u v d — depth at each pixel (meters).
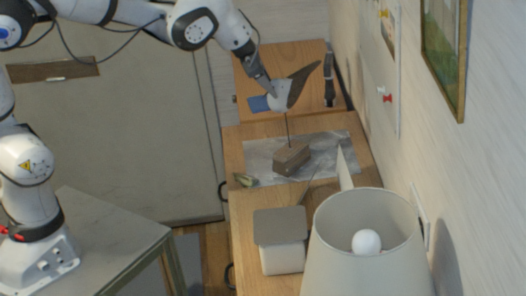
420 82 1.472
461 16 1.092
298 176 2.088
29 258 1.768
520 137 0.969
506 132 1.019
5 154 1.595
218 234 3.166
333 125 2.293
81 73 2.653
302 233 1.739
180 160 2.989
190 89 2.806
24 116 2.707
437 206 1.482
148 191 3.043
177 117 2.866
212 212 3.191
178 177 3.037
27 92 2.654
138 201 3.061
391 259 1.308
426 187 1.555
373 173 2.110
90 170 2.914
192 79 2.783
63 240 1.818
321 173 2.101
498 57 1.008
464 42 1.121
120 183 2.986
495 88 1.038
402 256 1.321
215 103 2.869
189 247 3.093
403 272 1.336
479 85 1.106
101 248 1.912
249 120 2.346
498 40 0.998
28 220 1.745
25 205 1.715
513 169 1.013
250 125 2.281
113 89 2.729
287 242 1.742
